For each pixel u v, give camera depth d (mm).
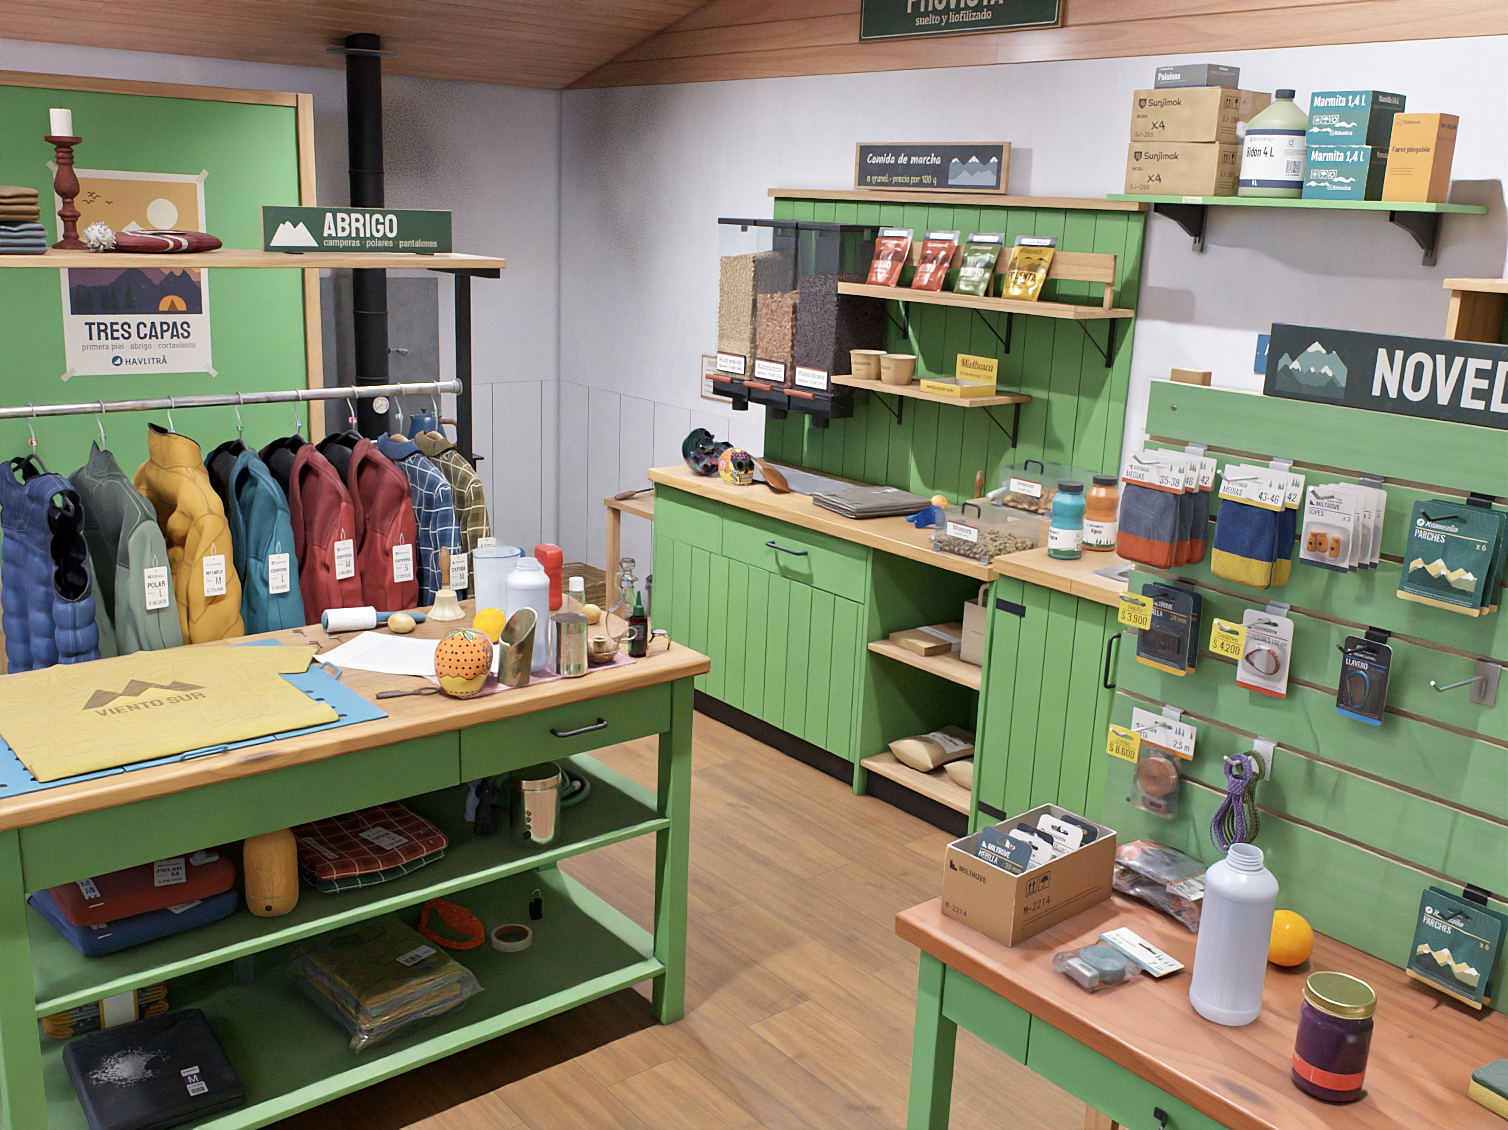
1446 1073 1668
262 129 4321
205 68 5149
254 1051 2732
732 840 4052
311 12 4841
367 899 2619
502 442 6286
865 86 4675
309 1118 2776
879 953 3474
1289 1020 1765
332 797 2490
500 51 5486
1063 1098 2936
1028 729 3733
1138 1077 1728
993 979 1859
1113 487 3790
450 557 3118
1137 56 3871
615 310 5974
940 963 1970
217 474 3260
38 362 4068
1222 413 1995
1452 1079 1657
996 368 4218
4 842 2143
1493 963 1781
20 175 3932
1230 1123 1598
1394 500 1819
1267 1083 1635
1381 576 1846
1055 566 3644
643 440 5941
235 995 2917
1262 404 1945
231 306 4380
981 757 3972
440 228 3357
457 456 3409
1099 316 3868
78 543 2919
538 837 2840
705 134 5354
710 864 3901
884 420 4789
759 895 3739
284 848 2516
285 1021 2834
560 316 6314
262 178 4354
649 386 5856
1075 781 3633
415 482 3387
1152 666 2098
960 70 4355
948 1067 2032
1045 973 1851
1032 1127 2839
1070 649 3588
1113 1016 1758
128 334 4206
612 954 3133
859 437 4895
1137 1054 1689
